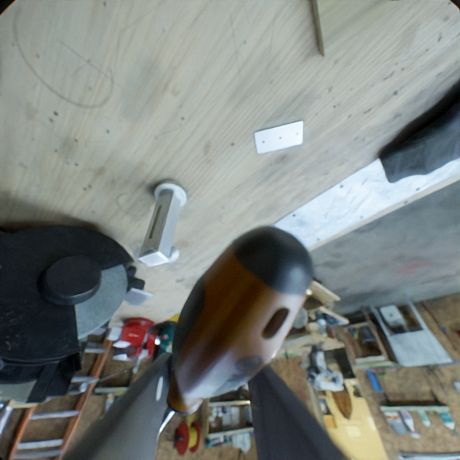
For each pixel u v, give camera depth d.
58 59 0.241
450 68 0.263
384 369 3.245
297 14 0.220
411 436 2.775
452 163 0.370
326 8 0.210
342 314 3.704
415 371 3.006
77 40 0.230
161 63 0.246
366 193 0.416
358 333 3.702
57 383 0.328
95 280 0.367
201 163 0.352
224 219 0.462
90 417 2.459
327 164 0.363
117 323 0.997
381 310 3.454
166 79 0.259
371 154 0.351
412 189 0.413
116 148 0.325
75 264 0.358
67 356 0.346
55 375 0.331
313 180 0.388
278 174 0.375
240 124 0.305
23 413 2.132
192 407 0.086
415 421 2.807
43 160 0.336
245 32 0.229
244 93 0.274
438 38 0.241
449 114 0.286
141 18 0.218
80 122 0.294
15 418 2.081
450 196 1.562
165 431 2.926
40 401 0.472
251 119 0.300
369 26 0.222
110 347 2.929
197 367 0.055
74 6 0.211
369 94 0.281
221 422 3.578
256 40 0.234
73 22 0.219
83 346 0.371
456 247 2.119
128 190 0.389
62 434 2.250
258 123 0.304
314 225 0.487
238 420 3.828
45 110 0.281
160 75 0.255
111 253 0.439
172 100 0.277
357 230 1.837
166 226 0.315
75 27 0.222
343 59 0.251
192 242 0.521
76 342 0.326
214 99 0.278
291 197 0.419
